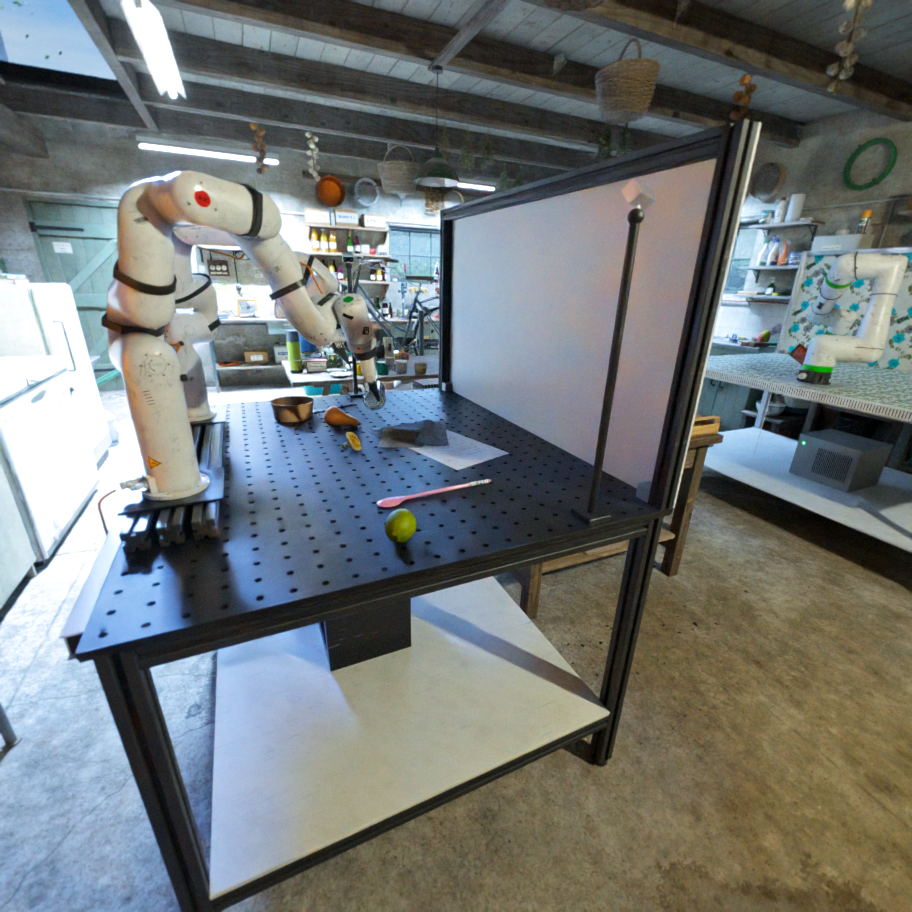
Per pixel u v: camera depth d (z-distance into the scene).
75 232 4.754
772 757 1.409
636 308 1.072
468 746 1.164
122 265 0.793
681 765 1.376
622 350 1.129
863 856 1.168
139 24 2.222
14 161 4.402
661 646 1.830
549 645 1.498
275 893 1.062
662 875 1.117
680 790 1.308
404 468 1.225
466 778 1.090
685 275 0.945
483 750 1.156
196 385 1.391
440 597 1.708
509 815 1.233
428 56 2.709
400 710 1.256
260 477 1.142
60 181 4.578
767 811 1.262
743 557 2.457
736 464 3.115
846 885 1.110
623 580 1.152
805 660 1.784
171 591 0.725
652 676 1.688
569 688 1.341
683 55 2.944
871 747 1.450
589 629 1.908
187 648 0.678
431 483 1.140
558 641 1.838
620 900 1.070
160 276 0.815
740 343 4.411
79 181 4.634
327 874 1.099
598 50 2.917
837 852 1.175
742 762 1.391
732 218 0.829
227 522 0.931
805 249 4.167
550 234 1.320
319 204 5.565
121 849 1.134
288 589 0.738
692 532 2.692
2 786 1.263
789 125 3.987
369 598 0.796
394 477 1.167
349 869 1.110
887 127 3.548
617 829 1.209
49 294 2.755
